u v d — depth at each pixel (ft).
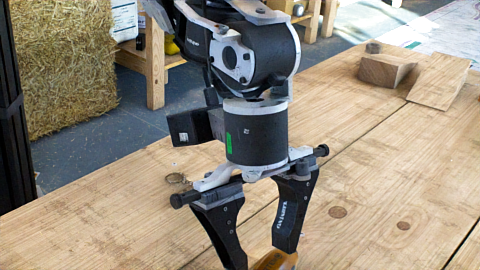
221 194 1.495
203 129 1.651
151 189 2.207
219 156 2.458
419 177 2.417
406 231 2.082
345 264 1.901
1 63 2.493
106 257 1.853
